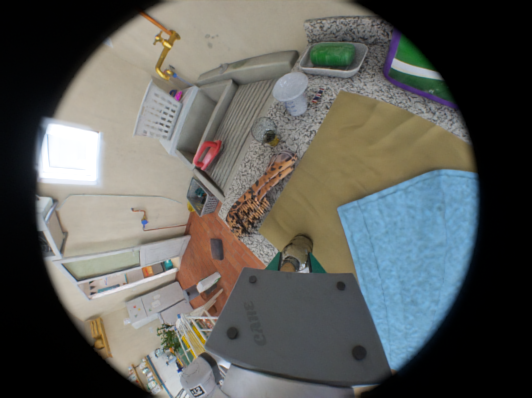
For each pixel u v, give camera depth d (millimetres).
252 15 148
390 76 95
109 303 1355
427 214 88
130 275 2443
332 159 170
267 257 235
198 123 698
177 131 710
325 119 172
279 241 220
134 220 1308
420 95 81
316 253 182
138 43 278
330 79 160
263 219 241
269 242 233
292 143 207
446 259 69
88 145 609
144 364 1004
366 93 130
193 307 2397
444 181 76
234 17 161
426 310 67
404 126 105
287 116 211
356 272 145
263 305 59
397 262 110
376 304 118
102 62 342
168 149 764
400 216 113
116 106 621
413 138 100
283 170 186
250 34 210
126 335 1288
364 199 142
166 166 1326
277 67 261
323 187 178
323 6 86
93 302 1050
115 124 693
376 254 129
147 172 1178
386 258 120
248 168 265
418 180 98
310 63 173
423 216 93
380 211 129
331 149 170
